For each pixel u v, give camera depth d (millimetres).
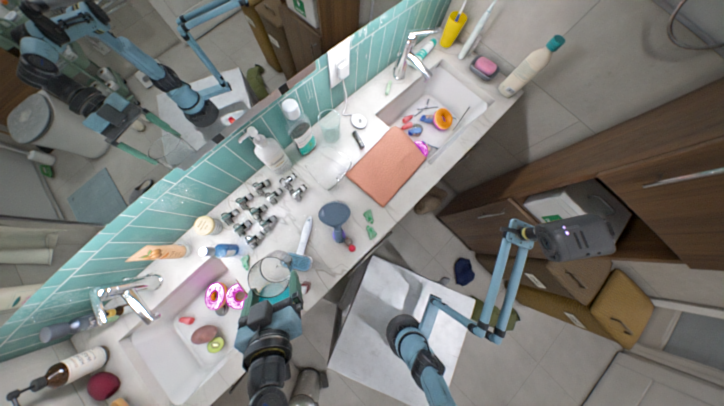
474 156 1119
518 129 821
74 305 446
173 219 503
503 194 849
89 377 495
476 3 622
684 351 1063
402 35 626
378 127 661
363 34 499
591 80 543
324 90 563
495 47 675
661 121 421
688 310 716
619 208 618
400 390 652
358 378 659
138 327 552
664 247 502
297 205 603
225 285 685
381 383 656
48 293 367
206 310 689
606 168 467
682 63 387
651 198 413
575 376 1247
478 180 1231
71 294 416
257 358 226
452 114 858
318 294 551
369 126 661
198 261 566
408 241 1433
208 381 502
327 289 554
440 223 1462
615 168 443
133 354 526
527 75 595
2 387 353
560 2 480
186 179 441
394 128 651
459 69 716
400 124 848
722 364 898
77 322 434
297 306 312
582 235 235
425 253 1416
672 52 389
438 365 457
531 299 1164
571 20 488
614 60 477
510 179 916
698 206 352
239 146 488
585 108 600
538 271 913
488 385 1240
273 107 473
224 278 712
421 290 720
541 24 541
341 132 656
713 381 852
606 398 1136
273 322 265
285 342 246
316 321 1318
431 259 1408
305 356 1272
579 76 558
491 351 1284
